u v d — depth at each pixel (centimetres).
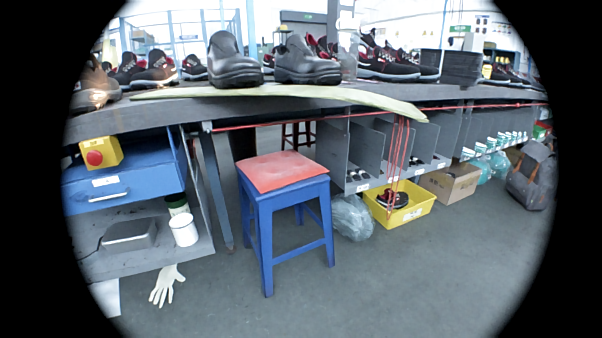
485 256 96.9
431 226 118.8
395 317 74.5
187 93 50.0
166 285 84.3
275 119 89.7
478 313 71.9
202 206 66.5
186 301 79.4
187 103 50.7
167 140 71.9
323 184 77.3
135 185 53.3
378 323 72.9
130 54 75.5
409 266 95.1
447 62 90.2
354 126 102.1
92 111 43.0
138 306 74.9
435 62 92.4
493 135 131.7
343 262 98.3
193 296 81.6
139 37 499.1
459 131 114.5
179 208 76.8
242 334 69.5
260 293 84.3
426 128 104.9
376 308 78.1
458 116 104.5
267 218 70.5
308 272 93.6
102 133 44.6
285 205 72.6
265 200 67.9
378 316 75.2
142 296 79.2
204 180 168.2
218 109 54.4
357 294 83.8
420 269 93.2
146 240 67.9
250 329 71.3
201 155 214.6
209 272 92.6
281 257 79.1
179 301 79.1
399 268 94.4
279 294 84.1
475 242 105.8
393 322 72.8
